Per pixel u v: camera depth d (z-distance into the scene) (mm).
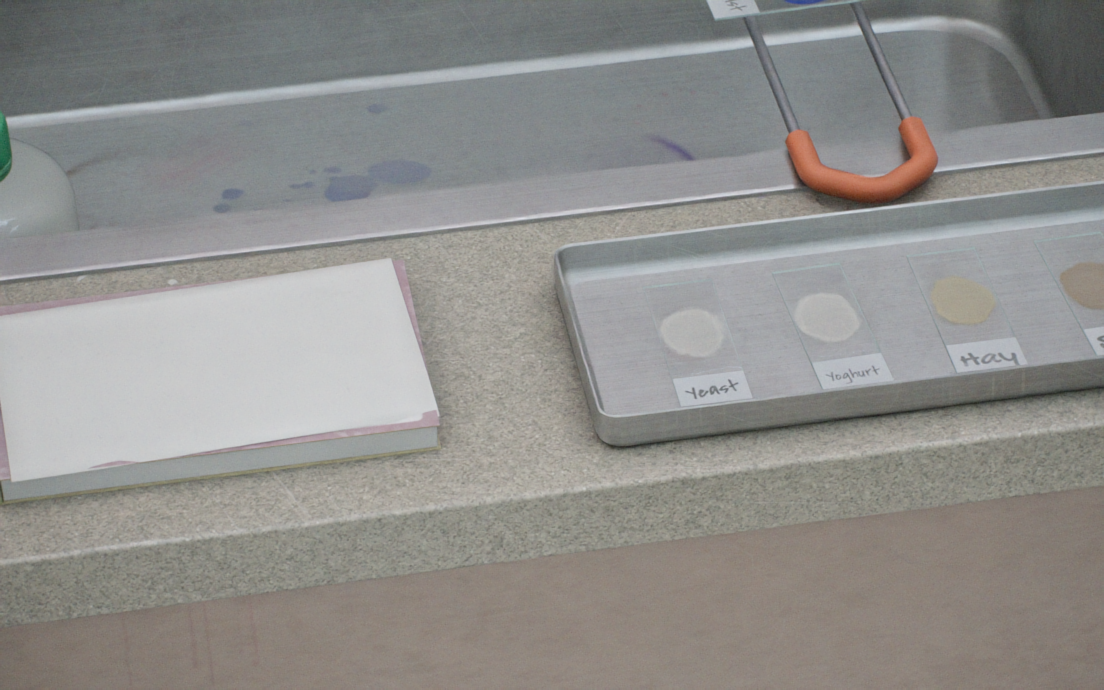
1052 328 1199
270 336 1190
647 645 1250
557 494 1136
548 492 1135
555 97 1602
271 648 1219
